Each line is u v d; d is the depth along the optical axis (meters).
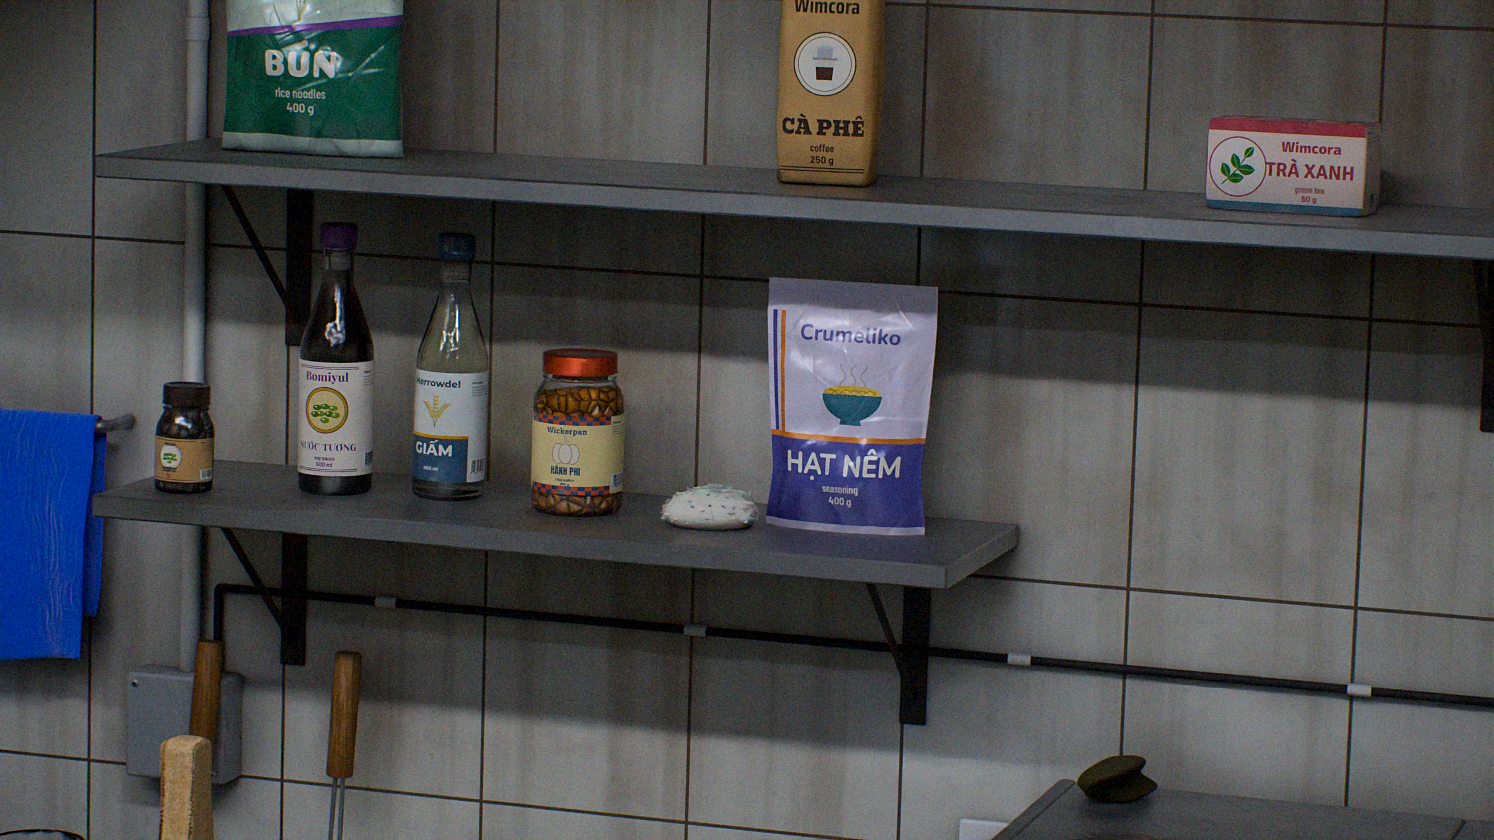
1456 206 3.587
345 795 3.970
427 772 3.941
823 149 3.597
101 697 4.035
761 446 3.802
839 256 3.758
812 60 3.589
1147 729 3.726
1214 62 3.635
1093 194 3.602
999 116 3.698
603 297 3.831
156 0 3.929
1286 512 3.664
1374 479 3.637
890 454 3.648
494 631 3.903
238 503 3.720
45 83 3.974
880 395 3.646
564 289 3.841
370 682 3.948
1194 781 3.718
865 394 3.647
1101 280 3.688
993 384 3.730
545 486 3.701
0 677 4.065
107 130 3.960
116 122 3.956
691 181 3.611
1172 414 3.684
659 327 3.818
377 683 3.946
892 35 3.719
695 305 3.805
